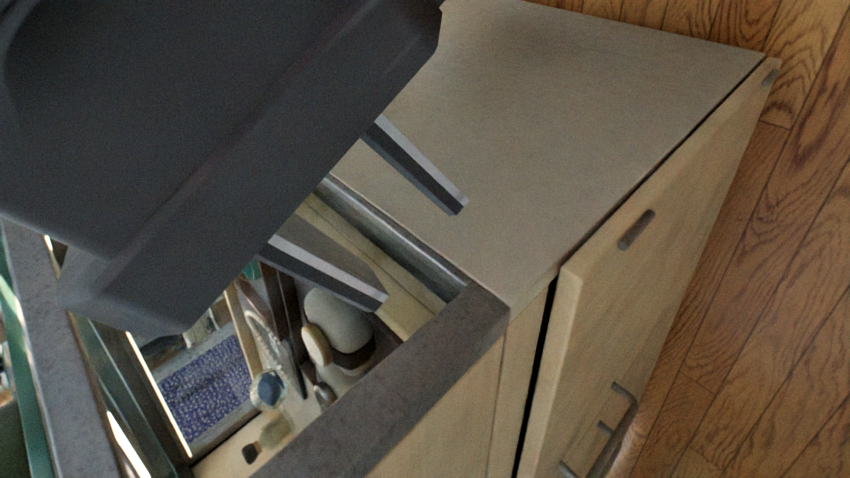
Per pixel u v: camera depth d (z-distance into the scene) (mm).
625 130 461
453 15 813
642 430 1189
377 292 152
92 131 87
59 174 86
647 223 347
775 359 867
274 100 99
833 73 658
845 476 848
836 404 815
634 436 1219
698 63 606
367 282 150
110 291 95
